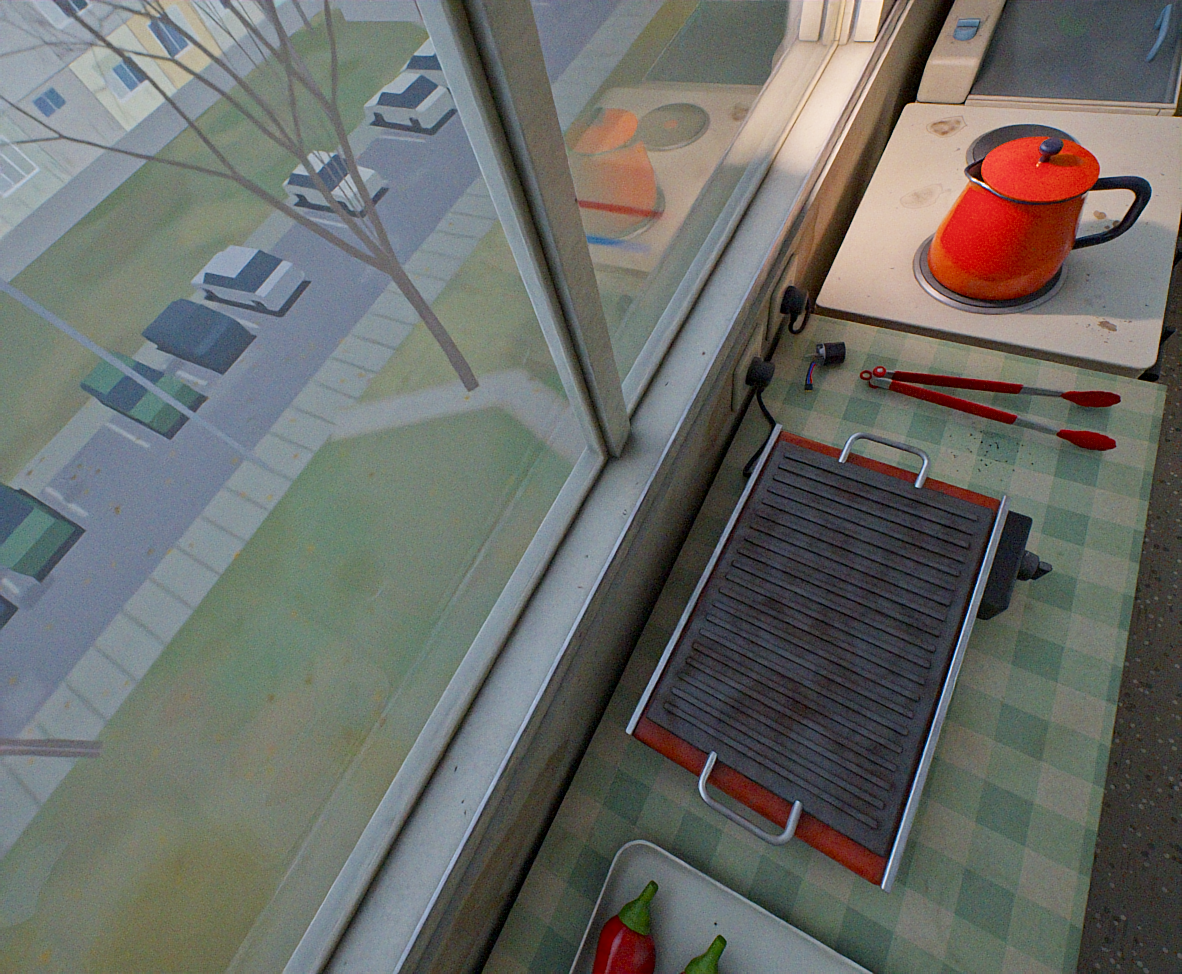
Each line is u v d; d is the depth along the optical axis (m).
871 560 0.552
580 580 0.515
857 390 0.736
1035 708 0.534
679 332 0.628
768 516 0.593
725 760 0.499
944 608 0.518
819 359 0.742
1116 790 1.145
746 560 0.579
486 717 0.475
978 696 0.549
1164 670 1.221
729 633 0.549
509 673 0.489
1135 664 1.237
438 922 0.435
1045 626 0.564
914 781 0.465
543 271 0.354
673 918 0.517
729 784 0.497
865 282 0.826
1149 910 1.055
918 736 0.476
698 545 0.684
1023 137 0.882
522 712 0.471
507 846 0.503
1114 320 0.712
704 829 0.547
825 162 0.747
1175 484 1.390
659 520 0.585
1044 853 0.485
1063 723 0.524
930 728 0.480
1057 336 0.719
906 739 0.477
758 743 0.499
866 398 0.728
